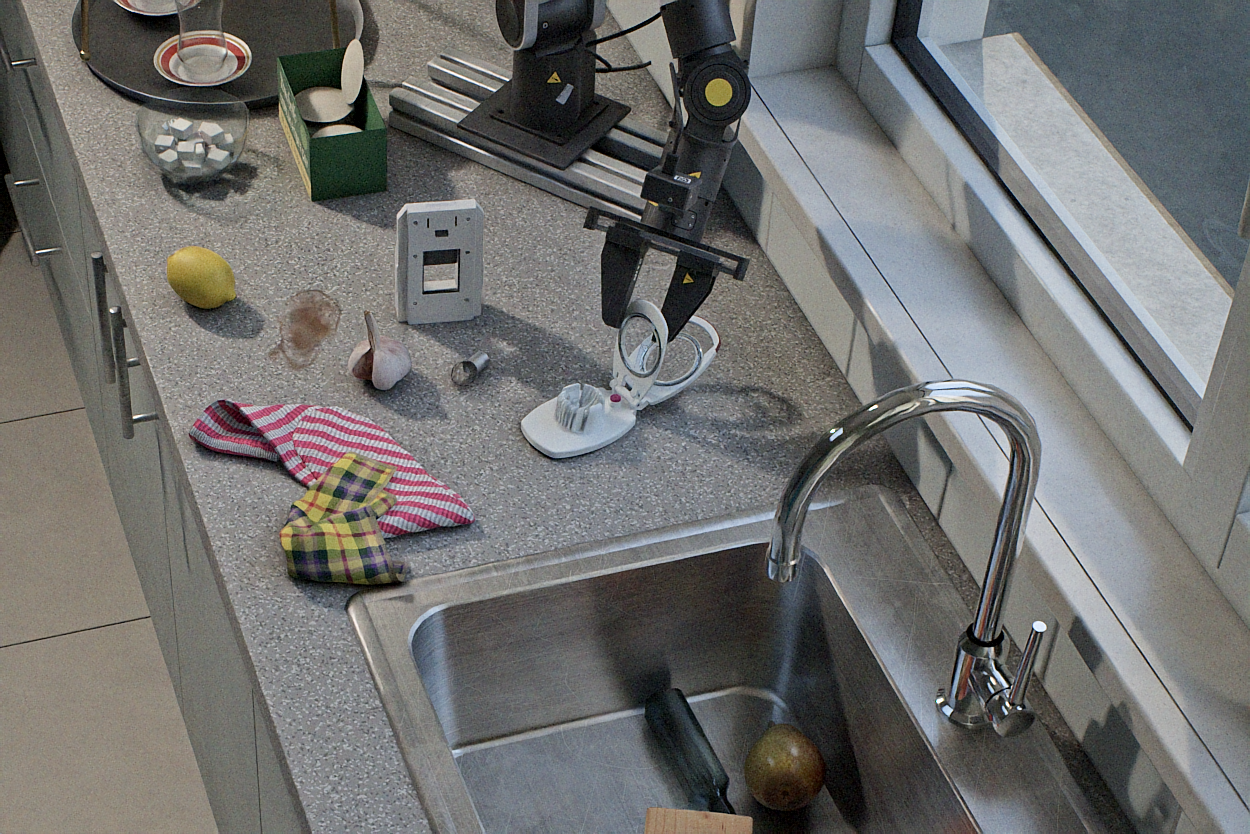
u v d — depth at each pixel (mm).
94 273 2572
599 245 2455
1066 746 2008
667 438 2258
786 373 2325
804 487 1775
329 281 2407
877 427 1751
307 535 2103
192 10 2726
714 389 2307
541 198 2507
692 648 2229
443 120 2537
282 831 2384
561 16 2415
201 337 2345
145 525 2994
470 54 2684
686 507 2195
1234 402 1816
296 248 2442
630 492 2207
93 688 3274
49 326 3790
